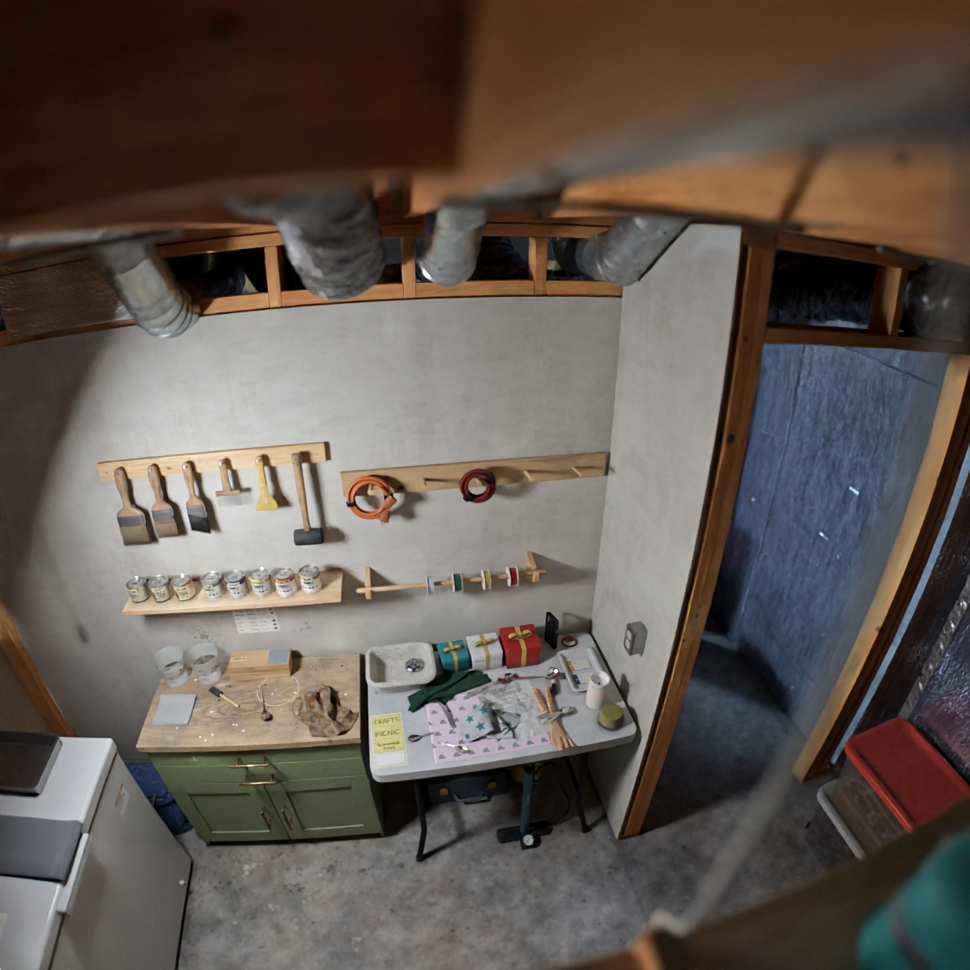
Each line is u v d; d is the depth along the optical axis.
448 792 2.231
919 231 0.393
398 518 1.902
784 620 2.689
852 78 0.075
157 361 1.504
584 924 1.744
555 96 0.152
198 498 1.671
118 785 1.464
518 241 3.168
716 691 2.856
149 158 0.303
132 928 1.263
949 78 0.093
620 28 0.103
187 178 0.316
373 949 1.635
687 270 1.308
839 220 0.486
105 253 0.994
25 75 0.250
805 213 0.534
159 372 1.520
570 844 2.074
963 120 0.105
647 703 1.751
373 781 2.024
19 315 1.223
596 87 0.122
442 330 1.656
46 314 1.245
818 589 2.419
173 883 1.632
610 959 0.445
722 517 1.390
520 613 2.194
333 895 1.824
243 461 1.682
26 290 1.201
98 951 1.051
